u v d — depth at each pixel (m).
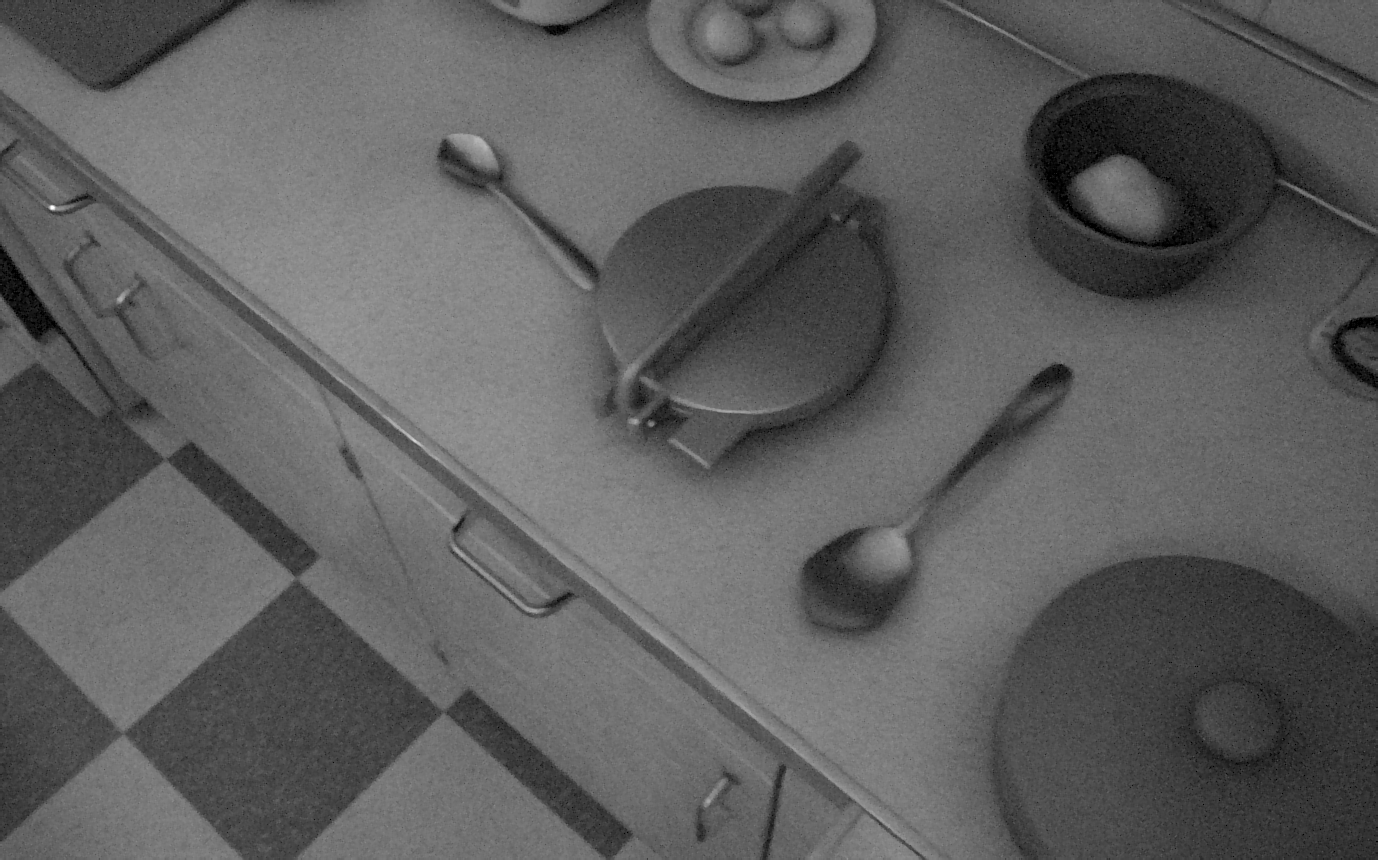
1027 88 1.056
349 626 1.810
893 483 0.870
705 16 1.099
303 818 1.674
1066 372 0.910
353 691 1.761
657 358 0.846
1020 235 0.978
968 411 0.898
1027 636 0.732
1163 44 0.990
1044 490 0.866
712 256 0.919
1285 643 0.718
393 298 0.955
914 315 0.941
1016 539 0.848
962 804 0.760
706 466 0.839
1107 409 0.898
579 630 1.044
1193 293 0.948
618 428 0.895
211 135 1.042
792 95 1.030
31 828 1.673
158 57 1.088
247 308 0.959
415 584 1.407
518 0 1.065
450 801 1.683
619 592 0.831
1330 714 0.695
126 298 1.276
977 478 0.871
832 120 1.041
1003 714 0.711
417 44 1.092
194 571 1.857
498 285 0.960
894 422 0.895
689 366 0.874
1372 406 0.896
